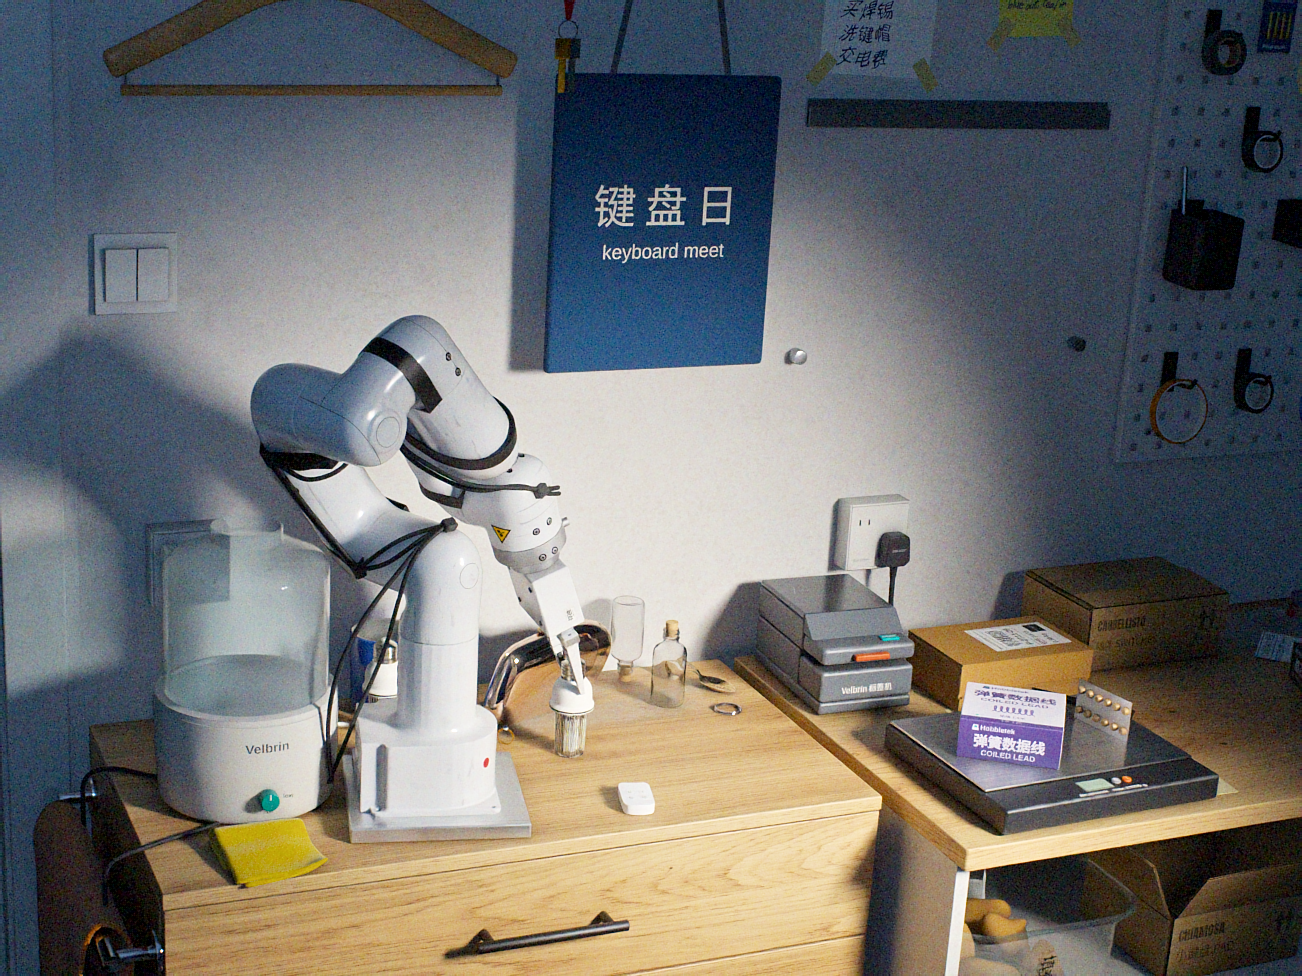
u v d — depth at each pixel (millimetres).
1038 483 2769
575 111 2300
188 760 2090
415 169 2306
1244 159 2690
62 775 2332
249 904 2005
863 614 2509
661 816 2191
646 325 2410
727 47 2354
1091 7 2590
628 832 2153
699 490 2567
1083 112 2616
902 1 2483
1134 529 2856
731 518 2596
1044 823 2204
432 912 2089
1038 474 2765
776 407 2576
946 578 2754
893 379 2632
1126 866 2448
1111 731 2373
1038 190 2637
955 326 2646
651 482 2537
